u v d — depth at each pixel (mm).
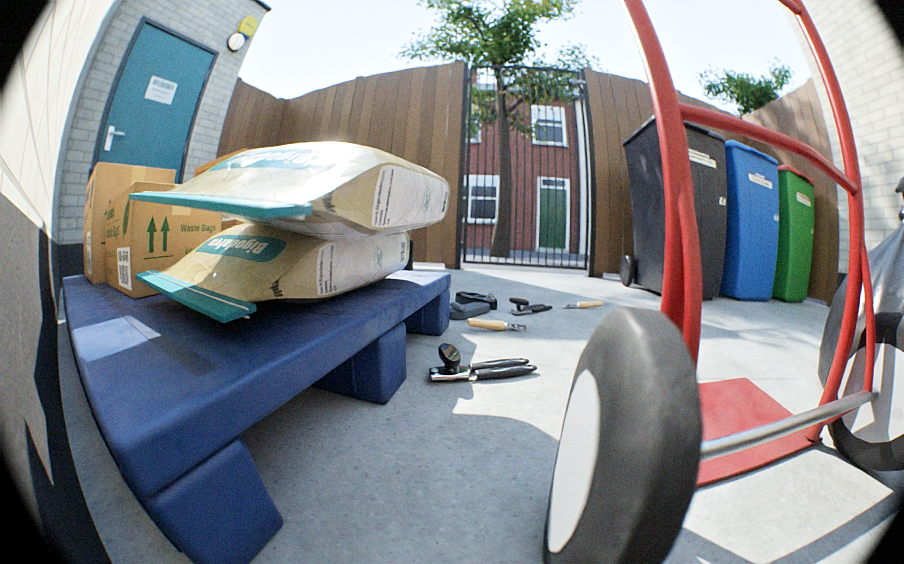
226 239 326
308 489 200
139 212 234
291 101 2621
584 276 2333
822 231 865
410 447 305
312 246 326
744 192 1099
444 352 502
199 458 87
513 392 458
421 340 705
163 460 61
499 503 216
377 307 379
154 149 1118
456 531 179
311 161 238
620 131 2107
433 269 2409
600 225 2236
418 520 189
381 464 266
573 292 1498
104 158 649
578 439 138
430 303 731
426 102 2375
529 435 335
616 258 2240
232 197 148
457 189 2410
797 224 974
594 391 132
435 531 177
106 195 262
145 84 775
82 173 489
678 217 165
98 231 253
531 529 177
